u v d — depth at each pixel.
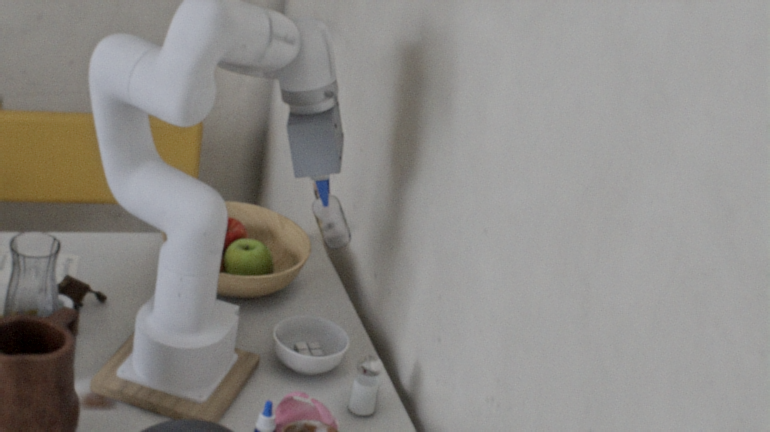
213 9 1.722
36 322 1.790
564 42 1.631
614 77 1.521
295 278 2.312
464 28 1.906
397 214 2.144
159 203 1.880
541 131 1.687
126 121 1.856
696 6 1.367
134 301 2.176
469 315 1.887
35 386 1.720
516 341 1.750
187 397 1.952
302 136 1.938
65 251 2.266
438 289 1.990
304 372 2.056
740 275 1.297
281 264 2.302
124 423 1.914
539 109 1.692
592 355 1.565
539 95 1.692
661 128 1.430
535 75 1.702
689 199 1.380
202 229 1.867
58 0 2.593
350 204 2.352
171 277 1.906
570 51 1.617
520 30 1.742
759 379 1.266
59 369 1.731
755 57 1.274
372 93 2.252
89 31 2.640
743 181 1.293
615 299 1.518
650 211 1.450
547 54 1.672
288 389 2.045
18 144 2.529
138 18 2.655
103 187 2.603
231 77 2.769
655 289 1.440
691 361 1.374
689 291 1.379
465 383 1.898
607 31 1.535
